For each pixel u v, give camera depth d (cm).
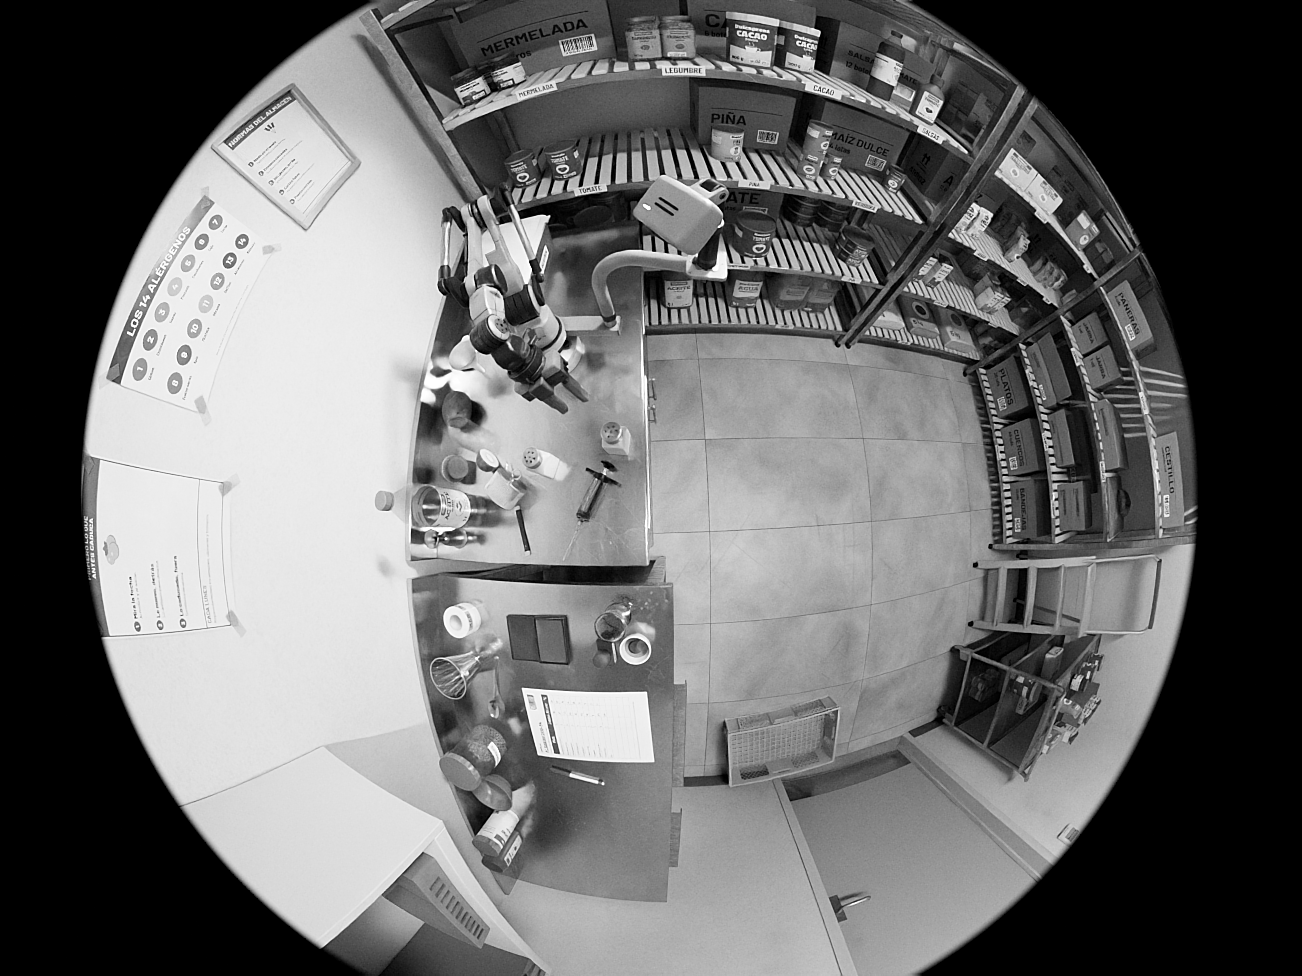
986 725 82.0
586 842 56.0
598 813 57.5
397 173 36.1
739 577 146.0
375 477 52.8
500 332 33.7
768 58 20.8
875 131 39.3
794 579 143.0
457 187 60.0
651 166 65.6
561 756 60.8
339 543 42.2
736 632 142.9
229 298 12.4
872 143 45.1
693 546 150.0
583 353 71.6
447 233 33.1
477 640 66.3
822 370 153.1
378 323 48.5
